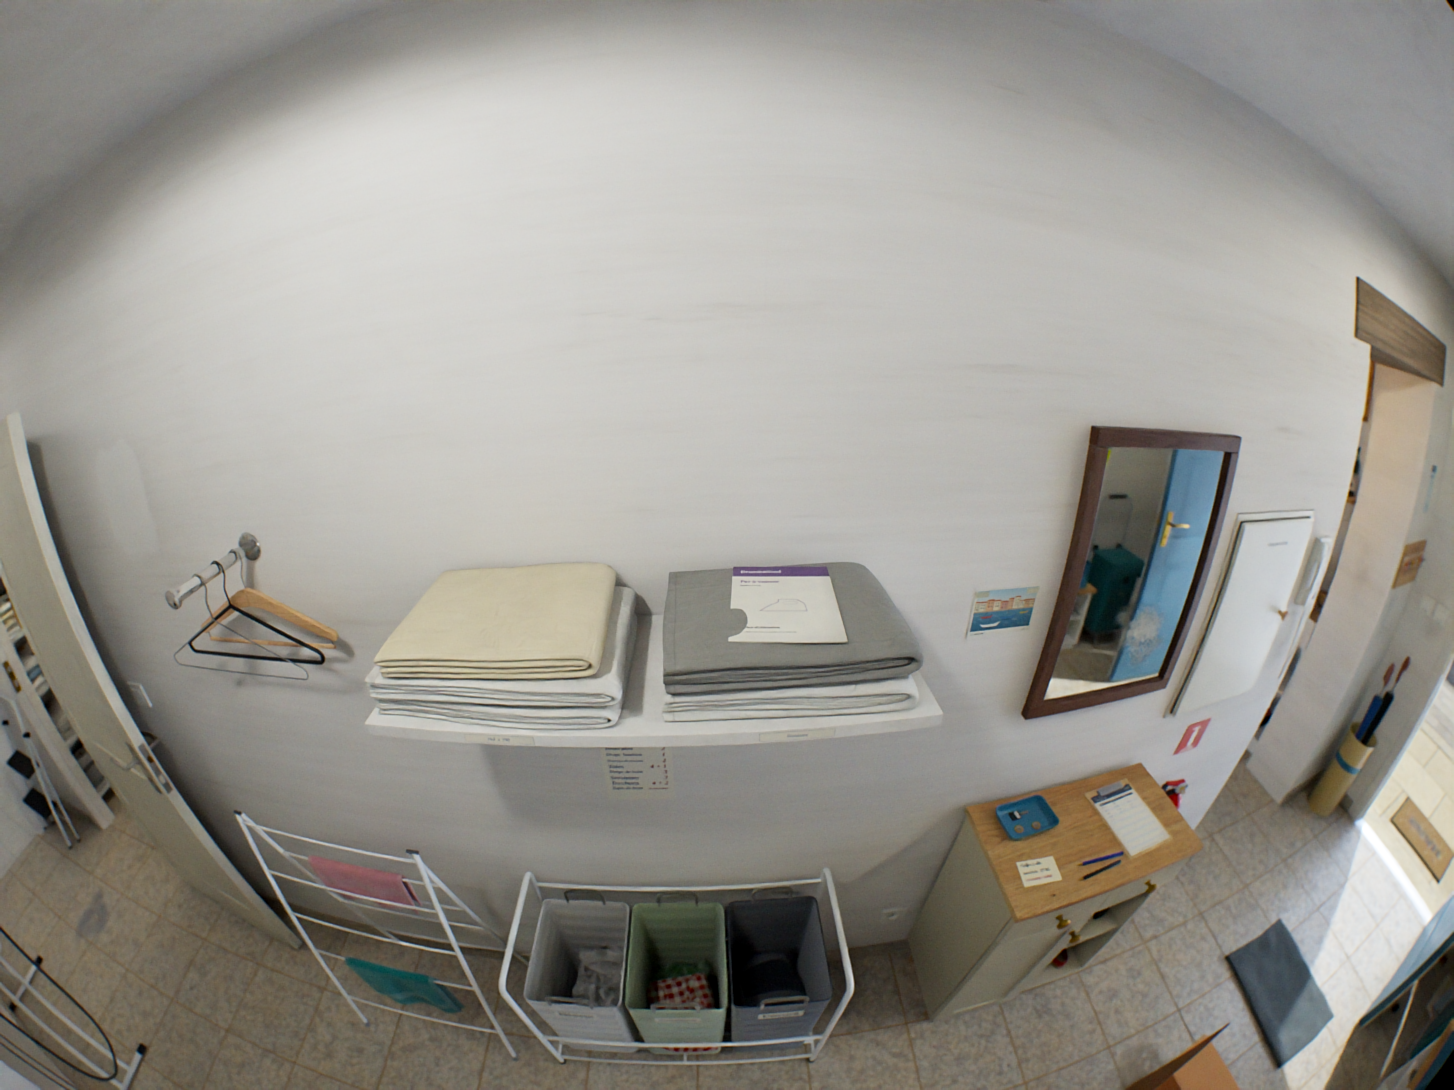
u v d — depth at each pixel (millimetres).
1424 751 959
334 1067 980
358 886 1081
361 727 1071
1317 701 1285
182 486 854
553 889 1288
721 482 844
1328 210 525
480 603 754
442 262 716
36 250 610
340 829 1244
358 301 734
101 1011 731
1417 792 812
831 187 670
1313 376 697
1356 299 591
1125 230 651
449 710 674
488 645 660
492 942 1458
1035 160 625
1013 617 933
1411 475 794
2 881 934
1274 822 1319
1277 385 719
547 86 614
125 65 348
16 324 674
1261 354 700
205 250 679
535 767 1090
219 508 872
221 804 1274
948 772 1096
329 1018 1150
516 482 848
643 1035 1049
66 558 936
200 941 1261
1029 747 1075
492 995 1361
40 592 821
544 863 1237
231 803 1262
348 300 732
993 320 732
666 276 727
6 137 265
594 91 619
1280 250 603
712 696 659
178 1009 940
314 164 640
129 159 577
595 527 875
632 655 791
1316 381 700
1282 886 1023
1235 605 907
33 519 707
